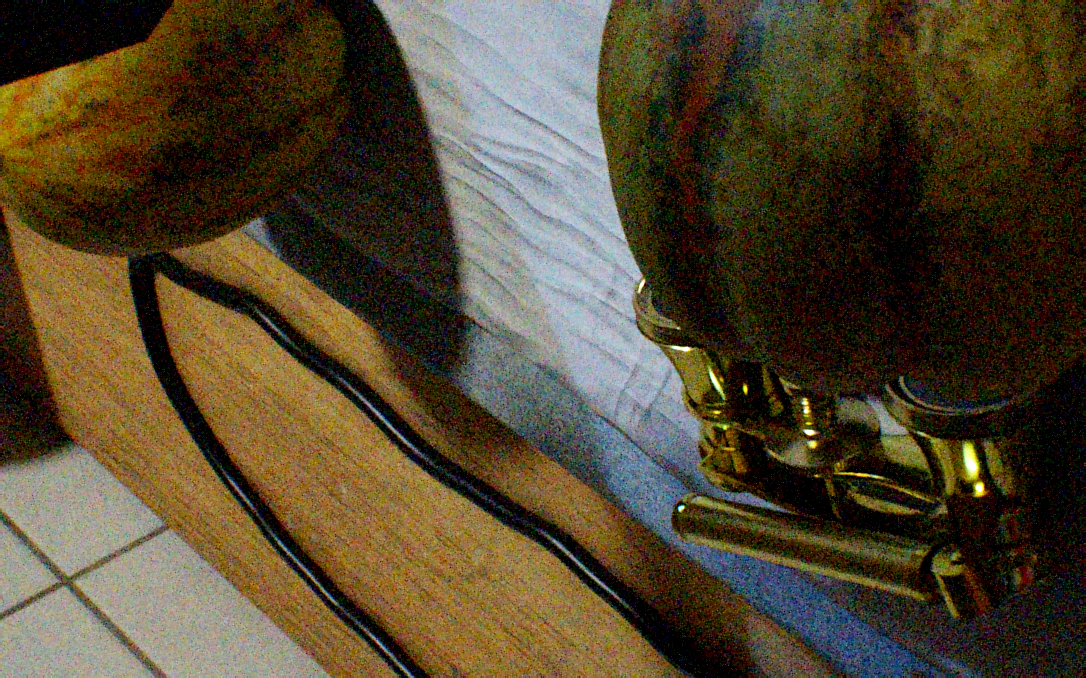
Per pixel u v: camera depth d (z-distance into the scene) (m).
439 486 0.549
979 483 0.312
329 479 0.601
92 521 0.735
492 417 0.512
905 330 0.237
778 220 0.229
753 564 0.412
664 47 0.237
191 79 0.397
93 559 0.718
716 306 0.249
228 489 0.647
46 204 0.414
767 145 0.226
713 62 0.231
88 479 0.755
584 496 0.493
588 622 0.518
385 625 0.614
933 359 0.240
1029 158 0.217
